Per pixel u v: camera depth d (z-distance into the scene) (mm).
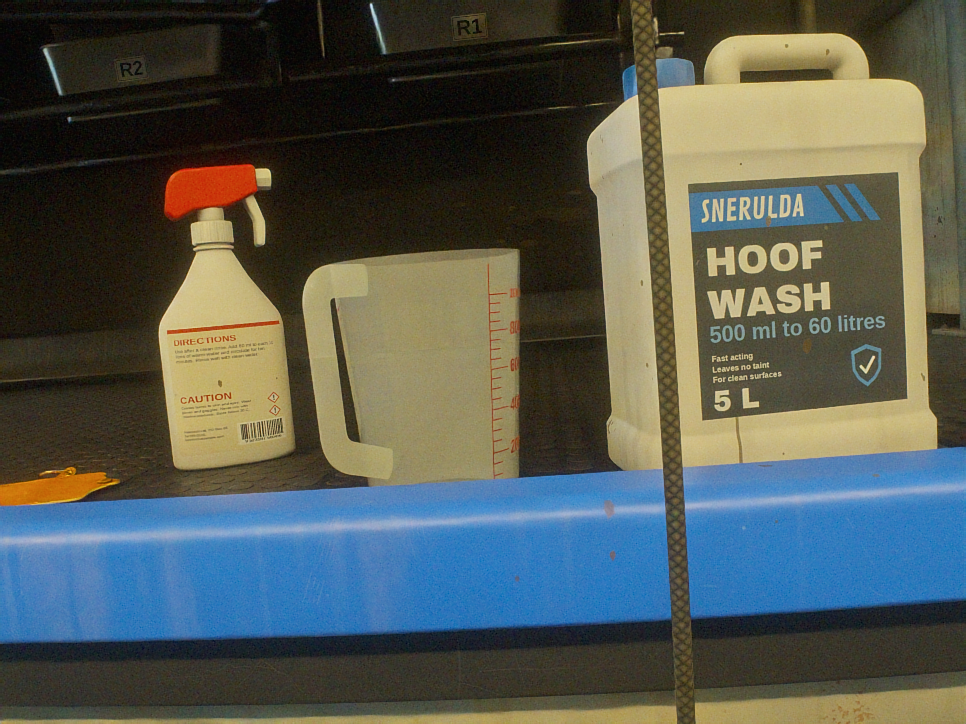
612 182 479
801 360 441
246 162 2079
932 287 1384
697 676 311
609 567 296
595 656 313
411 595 303
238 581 308
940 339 1196
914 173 445
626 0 1967
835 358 443
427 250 2064
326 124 1983
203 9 1486
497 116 1882
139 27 2068
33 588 316
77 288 2148
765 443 441
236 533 308
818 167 434
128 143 1975
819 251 438
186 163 2092
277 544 306
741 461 440
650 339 445
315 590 306
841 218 437
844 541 288
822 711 319
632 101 432
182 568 309
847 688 317
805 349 441
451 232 2055
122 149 1969
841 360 444
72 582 314
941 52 1276
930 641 302
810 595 291
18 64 1889
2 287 2165
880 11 1449
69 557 313
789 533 290
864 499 287
